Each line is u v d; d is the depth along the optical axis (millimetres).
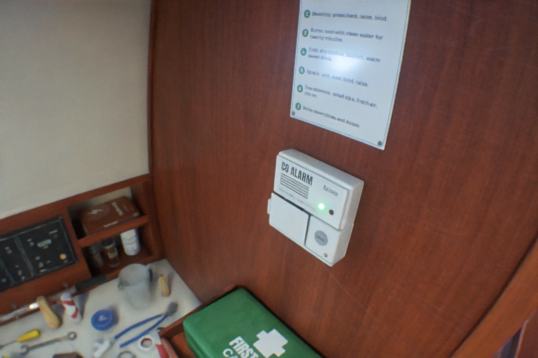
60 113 626
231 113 516
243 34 434
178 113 675
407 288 343
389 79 288
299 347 521
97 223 911
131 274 1034
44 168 669
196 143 646
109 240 987
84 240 855
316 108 373
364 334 422
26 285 745
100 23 571
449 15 222
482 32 205
